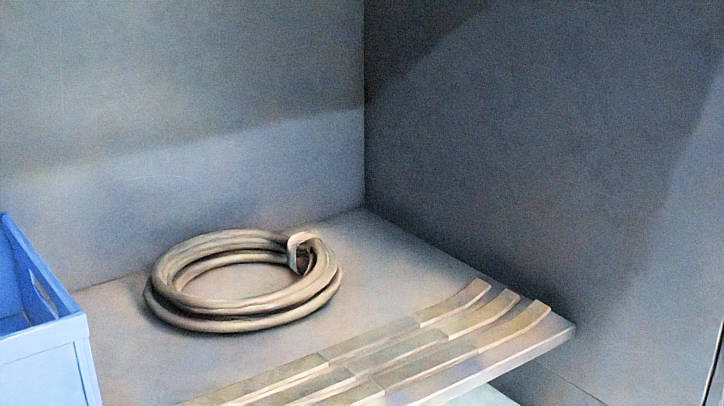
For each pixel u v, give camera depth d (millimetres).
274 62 1137
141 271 1125
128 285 1091
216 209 1164
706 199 778
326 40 1175
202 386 876
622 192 873
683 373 852
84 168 1023
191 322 955
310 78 1182
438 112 1112
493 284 1084
